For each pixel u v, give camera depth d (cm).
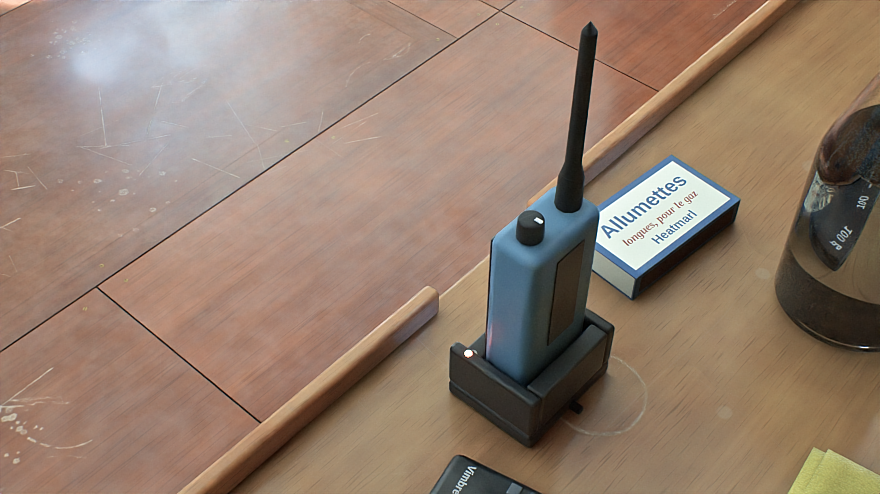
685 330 72.8
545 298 60.2
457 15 232.0
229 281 181.9
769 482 65.2
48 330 174.8
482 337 68.8
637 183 79.0
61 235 188.8
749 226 79.3
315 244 187.6
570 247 59.3
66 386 167.6
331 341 173.6
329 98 213.6
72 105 211.8
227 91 214.9
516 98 213.8
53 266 184.0
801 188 81.9
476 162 201.5
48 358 171.1
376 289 180.9
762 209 80.4
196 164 200.8
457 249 187.0
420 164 201.1
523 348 62.6
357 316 177.0
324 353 172.0
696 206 77.5
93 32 227.5
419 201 194.7
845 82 90.3
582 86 54.0
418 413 68.3
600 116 210.3
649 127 85.4
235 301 179.0
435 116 210.1
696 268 76.5
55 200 194.4
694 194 78.3
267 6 233.9
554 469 65.7
